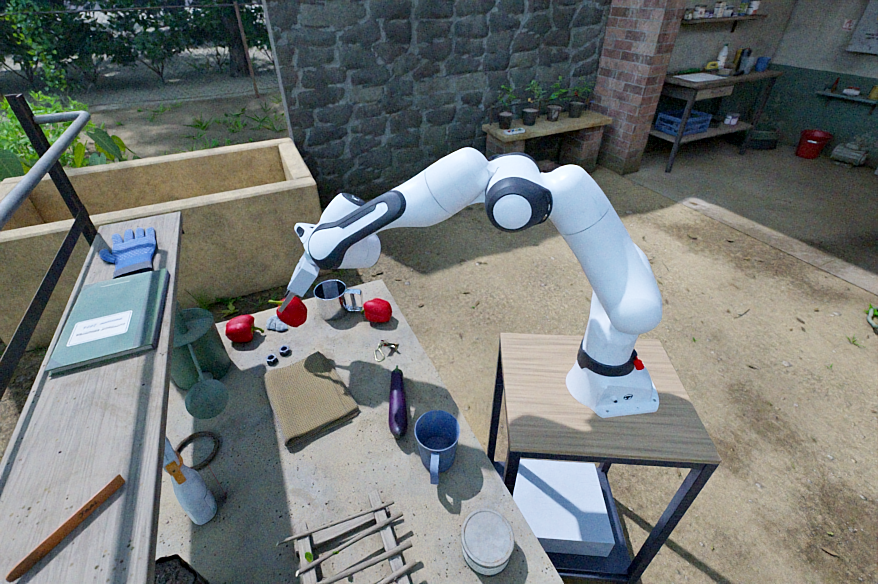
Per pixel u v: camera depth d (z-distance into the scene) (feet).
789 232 10.819
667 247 10.364
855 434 6.140
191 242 8.009
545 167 13.806
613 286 2.669
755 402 6.619
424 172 2.747
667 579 4.712
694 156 15.330
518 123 12.918
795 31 15.091
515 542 2.674
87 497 1.646
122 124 20.035
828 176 13.663
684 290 8.954
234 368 3.909
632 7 12.144
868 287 8.912
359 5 10.033
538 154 14.656
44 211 9.179
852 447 5.977
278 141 10.573
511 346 3.976
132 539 1.519
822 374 7.047
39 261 7.121
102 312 2.493
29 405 2.009
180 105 22.977
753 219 11.411
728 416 6.418
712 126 14.556
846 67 14.087
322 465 3.119
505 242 10.688
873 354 7.388
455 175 2.596
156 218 3.568
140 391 2.066
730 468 5.748
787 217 11.469
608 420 3.303
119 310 2.506
